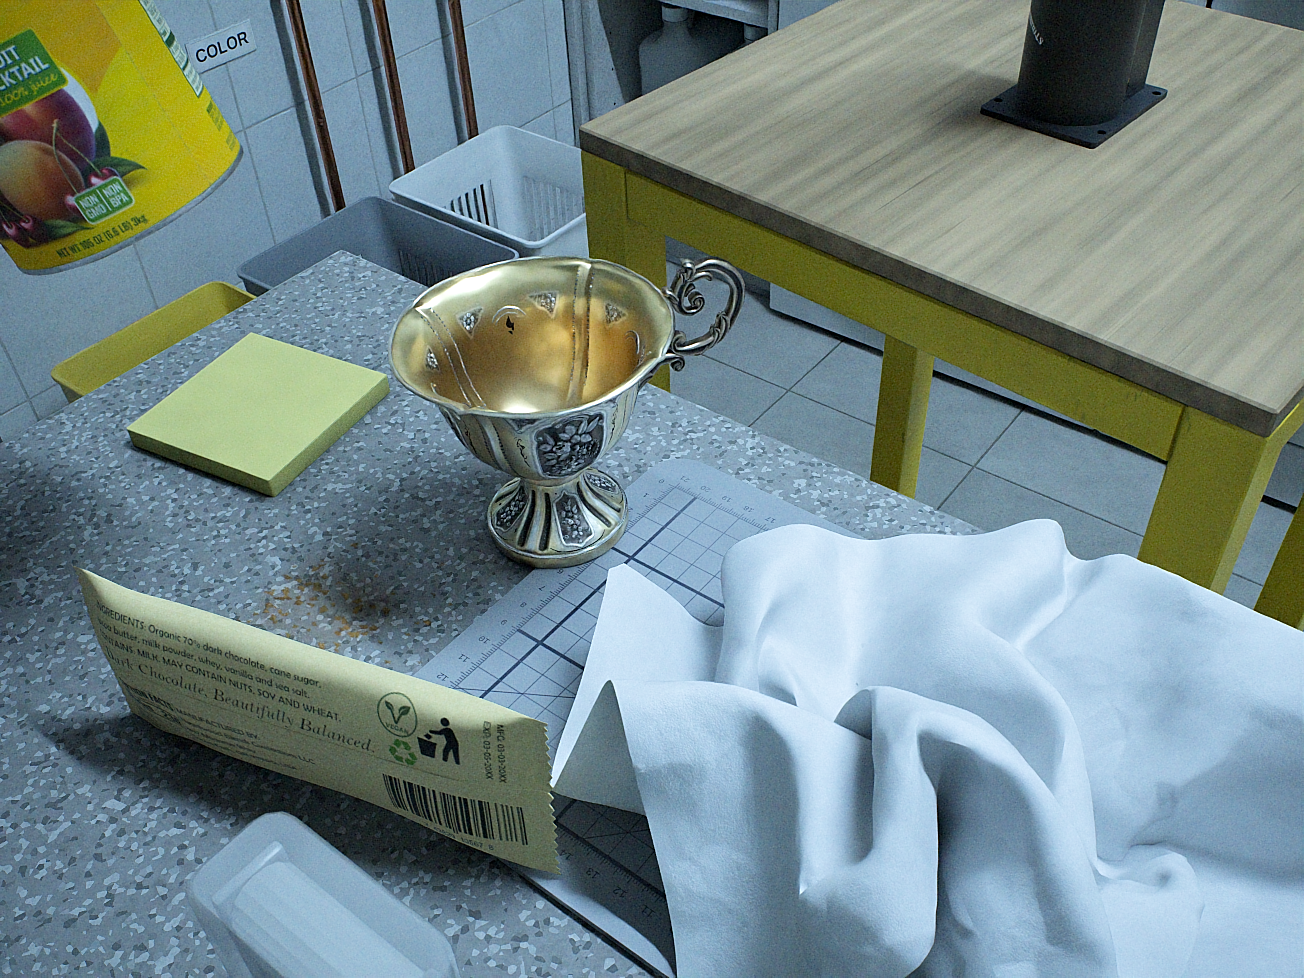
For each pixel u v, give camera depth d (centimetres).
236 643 34.2
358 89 177.8
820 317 210.4
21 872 35.9
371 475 48.8
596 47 209.8
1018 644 38.2
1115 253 63.3
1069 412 61.3
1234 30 84.2
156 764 38.7
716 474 47.7
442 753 32.7
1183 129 73.4
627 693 32.2
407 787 34.2
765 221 69.0
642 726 31.8
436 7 183.4
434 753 32.8
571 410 37.1
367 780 34.8
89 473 49.4
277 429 49.7
